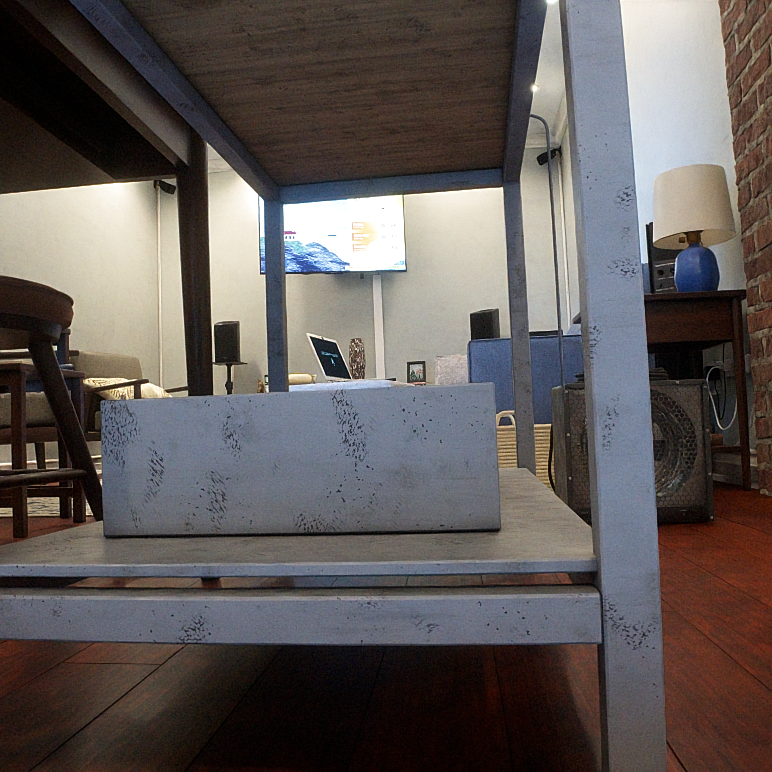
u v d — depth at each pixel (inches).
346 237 218.29
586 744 19.24
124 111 35.95
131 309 210.25
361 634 14.97
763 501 70.39
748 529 53.87
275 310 48.67
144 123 37.53
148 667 27.27
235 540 19.42
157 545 18.95
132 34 27.97
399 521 19.49
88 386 166.88
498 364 110.68
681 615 31.51
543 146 220.43
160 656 28.63
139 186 218.91
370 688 24.34
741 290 80.53
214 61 32.19
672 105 109.97
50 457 163.87
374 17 29.23
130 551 18.07
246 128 39.65
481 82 35.31
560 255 218.36
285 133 40.58
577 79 14.97
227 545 18.59
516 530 19.26
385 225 219.61
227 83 34.34
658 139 118.44
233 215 229.51
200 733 20.98
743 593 34.67
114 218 201.37
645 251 130.50
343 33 30.36
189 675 26.24
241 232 228.91
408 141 42.47
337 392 19.92
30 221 159.52
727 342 85.11
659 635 14.13
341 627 15.04
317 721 21.66
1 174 43.48
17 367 65.93
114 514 20.58
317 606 15.13
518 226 46.82
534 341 110.42
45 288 39.91
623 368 14.52
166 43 30.44
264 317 226.53
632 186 14.69
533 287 218.63
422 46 31.68
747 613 31.12
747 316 78.86
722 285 93.88
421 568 15.39
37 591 16.48
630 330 14.54
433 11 28.94
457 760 18.69
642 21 122.95
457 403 19.46
